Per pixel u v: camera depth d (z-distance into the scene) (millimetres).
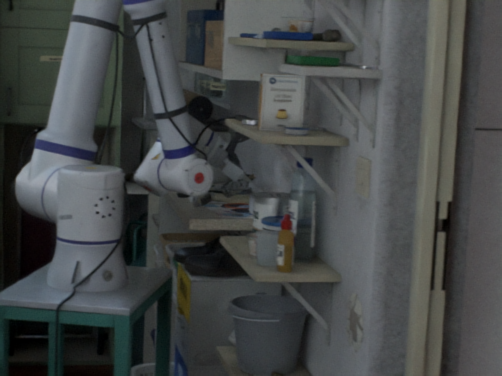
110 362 4671
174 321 3932
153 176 2980
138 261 4551
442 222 2305
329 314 2621
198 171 2881
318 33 2512
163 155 2979
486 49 2507
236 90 3850
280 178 3166
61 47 4425
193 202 3150
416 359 2308
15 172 4881
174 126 2848
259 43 2491
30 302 2551
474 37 2277
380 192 2296
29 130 4866
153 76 2819
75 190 2653
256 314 2701
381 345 2340
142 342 4497
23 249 4633
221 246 3172
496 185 2560
